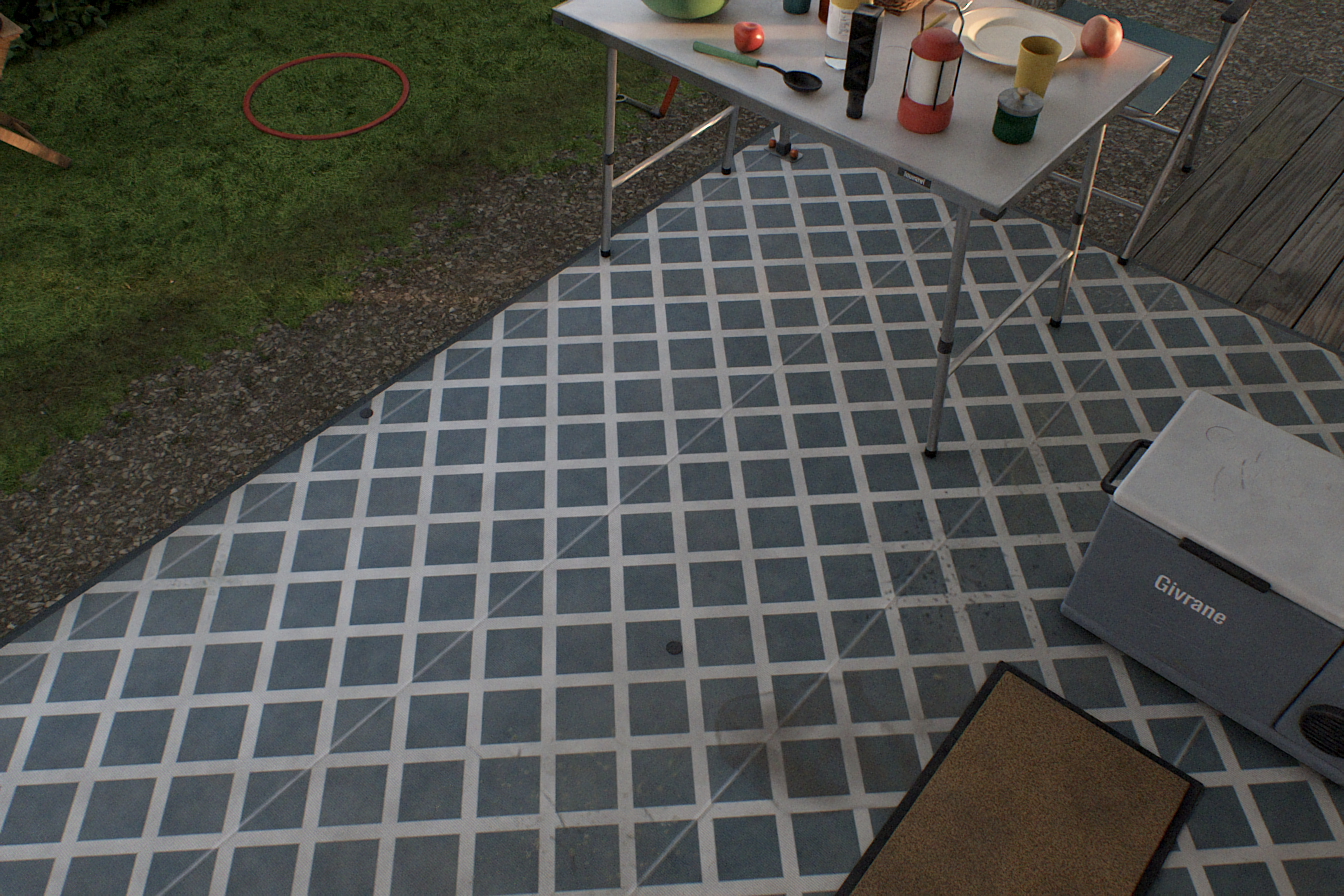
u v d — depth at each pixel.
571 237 2.989
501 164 3.223
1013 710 2.012
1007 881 1.802
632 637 2.134
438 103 3.449
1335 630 1.730
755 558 2.262
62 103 3.449
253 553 2.269
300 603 2.186
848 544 2.286
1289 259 2.931
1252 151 3.276
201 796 1.916
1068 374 2.628
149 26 3.785
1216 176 3.188
